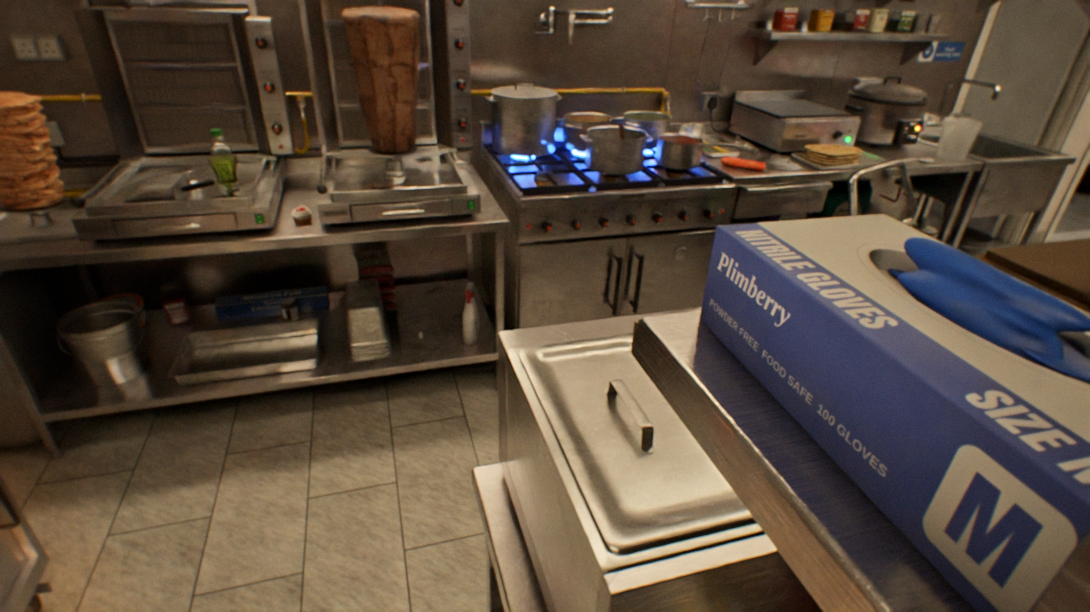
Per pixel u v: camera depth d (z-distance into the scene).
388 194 2.049
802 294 0.271
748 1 2.857
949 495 0.206
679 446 0.636
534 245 2.283
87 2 2.048
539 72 2.736
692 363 0.325
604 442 0.637
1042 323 0.235
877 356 0.231
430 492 2.083
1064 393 0.207
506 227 2.206
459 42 2.264
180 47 2.122
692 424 0.315
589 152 2.361
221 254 2.722
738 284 0.321
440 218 2.189
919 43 3.141
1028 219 4.192
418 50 2.071
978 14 3.265
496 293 2.359
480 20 2.557
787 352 0.285
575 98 2.844
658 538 0.525
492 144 2.585
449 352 2.492
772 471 0.256
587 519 0.548
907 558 0.219
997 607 0.192
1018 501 0.182
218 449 2.228
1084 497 0.165
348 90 2.347
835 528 0.230
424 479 2.135
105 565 1.788
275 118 2.245
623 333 0.843
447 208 2.135
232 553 1.840
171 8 2.108
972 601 0.201
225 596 1.715
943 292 0.261
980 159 2.842
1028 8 3.987
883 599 0.204
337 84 2.331
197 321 2.633
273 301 2.664
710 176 2.407
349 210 2.037
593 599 0.535
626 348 0.799
